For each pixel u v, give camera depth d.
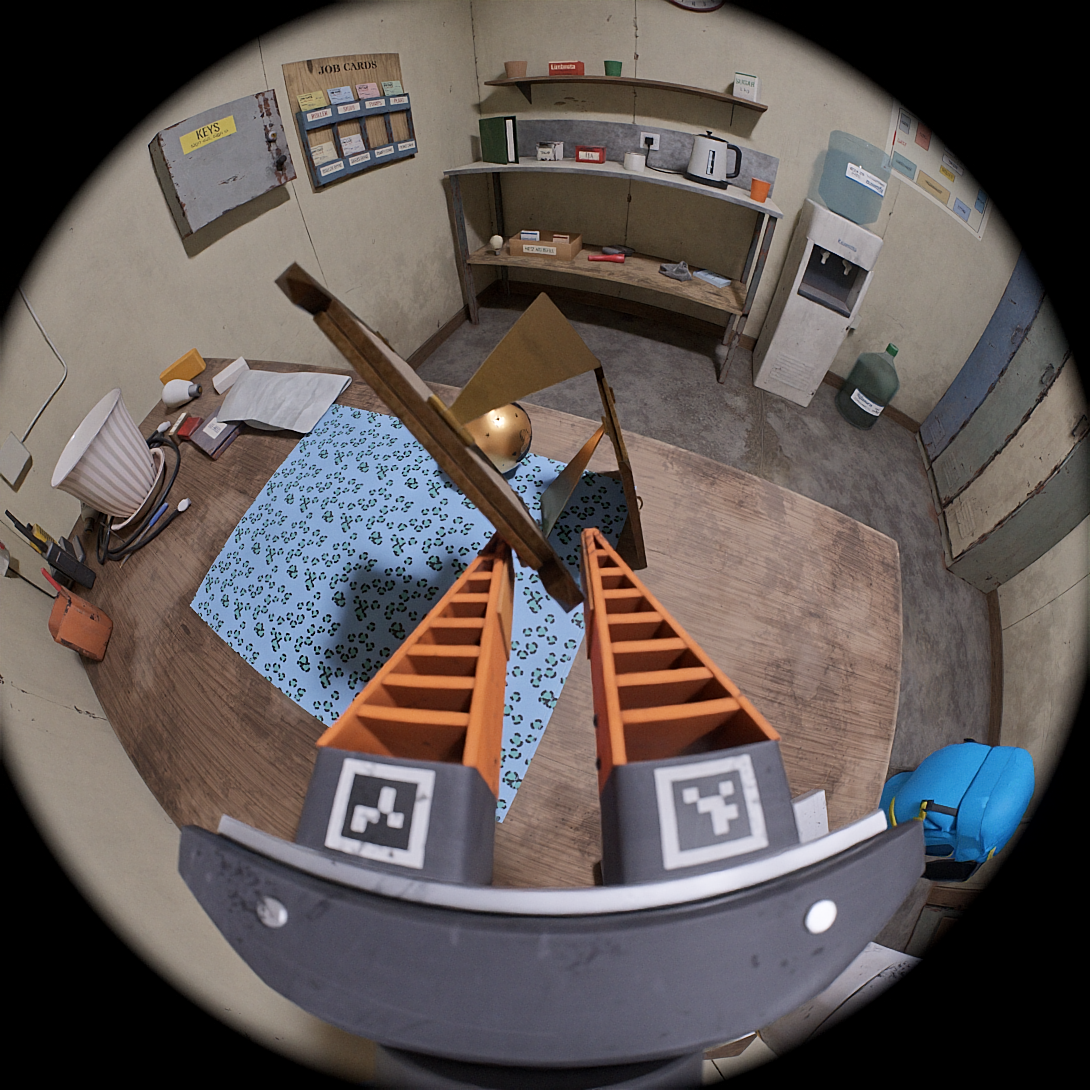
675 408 1.485
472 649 0.083
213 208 0.444
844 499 1.246
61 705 0.183
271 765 0.254
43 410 0.292
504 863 0.222
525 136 1.129
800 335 1.225
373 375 0.083
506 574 0.108
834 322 1.082
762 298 1.445
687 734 0.071
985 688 0.751
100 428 0.266
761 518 0.355
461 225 1.342
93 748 0.190
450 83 0.781
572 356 0.166
